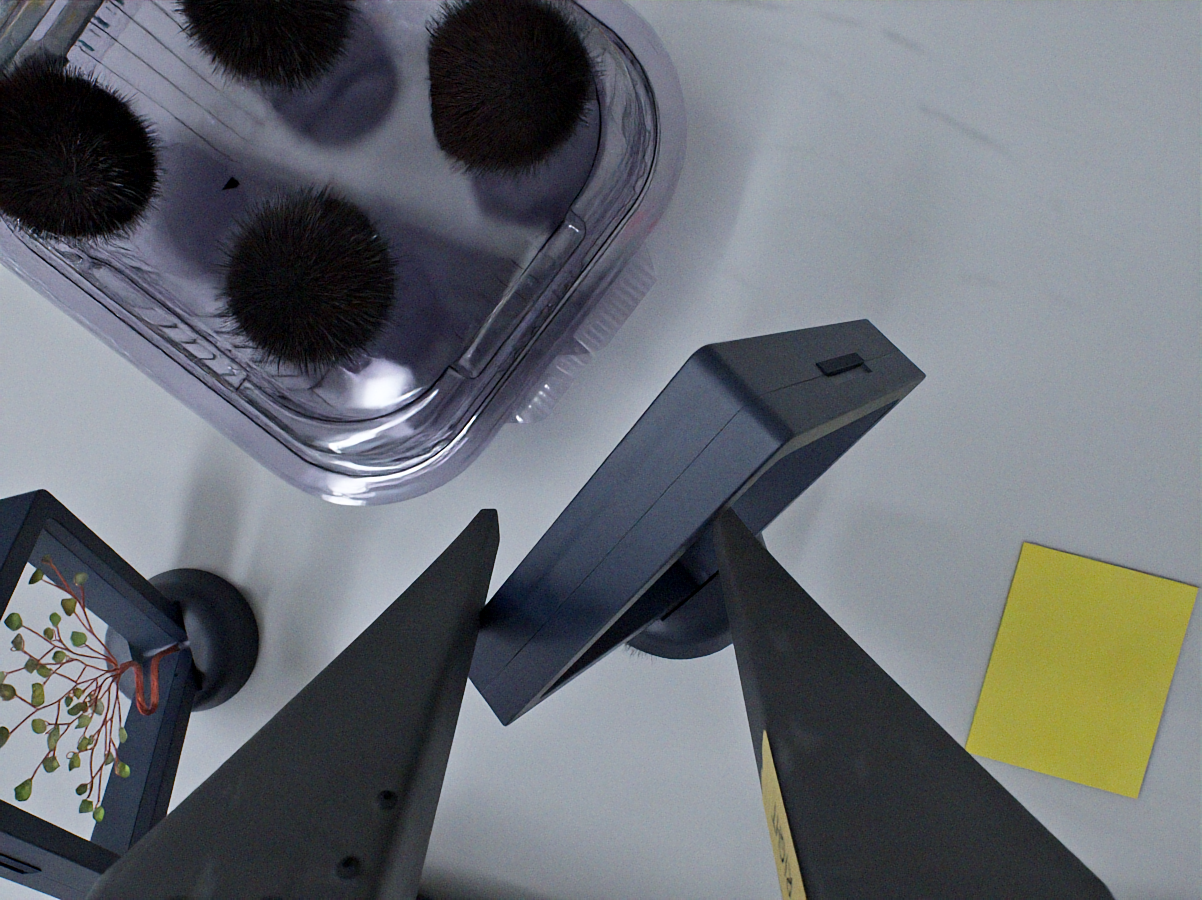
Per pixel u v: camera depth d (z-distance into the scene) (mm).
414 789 109
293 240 186
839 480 293
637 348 294
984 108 287
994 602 293
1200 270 286
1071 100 286
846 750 110
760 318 292
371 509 299
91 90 201
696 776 298
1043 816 294
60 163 192
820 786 104
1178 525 289
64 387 302
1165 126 285
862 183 289
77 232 206
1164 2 284
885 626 294
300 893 91
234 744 304
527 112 189
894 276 290
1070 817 294
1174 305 287
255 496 301
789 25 289
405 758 111
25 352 302
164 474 302
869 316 291
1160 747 292
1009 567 292
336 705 120
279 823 100
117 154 196
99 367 301
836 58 288
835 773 106
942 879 91
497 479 297
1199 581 290
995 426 291
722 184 291
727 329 293
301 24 199
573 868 301
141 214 221
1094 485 290
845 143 289
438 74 188
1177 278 287
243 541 302
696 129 291
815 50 288
